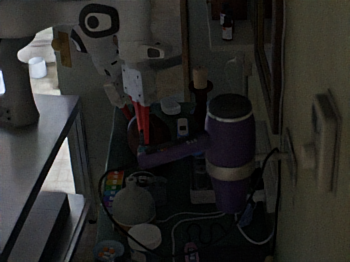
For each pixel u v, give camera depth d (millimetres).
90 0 1788
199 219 1818
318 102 958
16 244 2560
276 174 1643
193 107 2363
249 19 2076
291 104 1377
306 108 1196
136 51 1663
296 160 1333
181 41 2541
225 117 1297
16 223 2072
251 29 2008
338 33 910
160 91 2697
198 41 2519
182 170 2027
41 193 2869
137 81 1681
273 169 1662
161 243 1730
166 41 2582
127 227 1722
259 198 1600
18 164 2366
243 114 1302
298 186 1316
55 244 2694
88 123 2986
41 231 2638
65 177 3412
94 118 2954
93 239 2980
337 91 932
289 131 1419
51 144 2487
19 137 2530
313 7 1087
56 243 2708
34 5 1717
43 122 2630
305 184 1230
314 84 1108
